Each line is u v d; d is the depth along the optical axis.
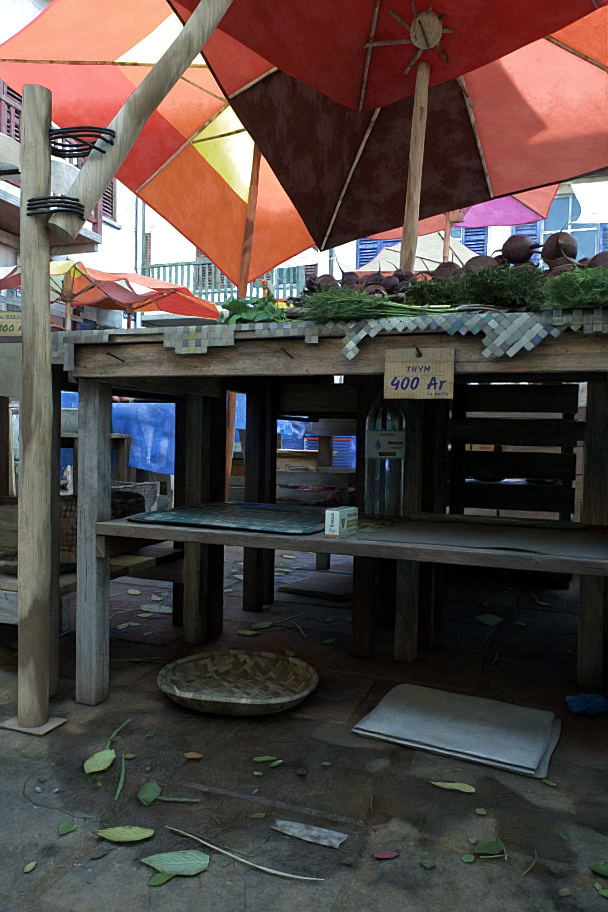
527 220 5.499
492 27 2.481
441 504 1.878
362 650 1.661
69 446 3.524
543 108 2.931
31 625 1.214
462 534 1.237
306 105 3.084
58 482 1.369
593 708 1.334
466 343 1.043
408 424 1.615
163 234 13.746
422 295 1.278
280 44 2.587
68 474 6.132
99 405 1.315
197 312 8.836
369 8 2.534
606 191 5.471
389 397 1.072
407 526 1.337
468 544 1.124
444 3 2.428
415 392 1.058
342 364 1.113
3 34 7.678
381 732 1.207
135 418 3.471
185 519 1.337
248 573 2.065
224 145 3.842
